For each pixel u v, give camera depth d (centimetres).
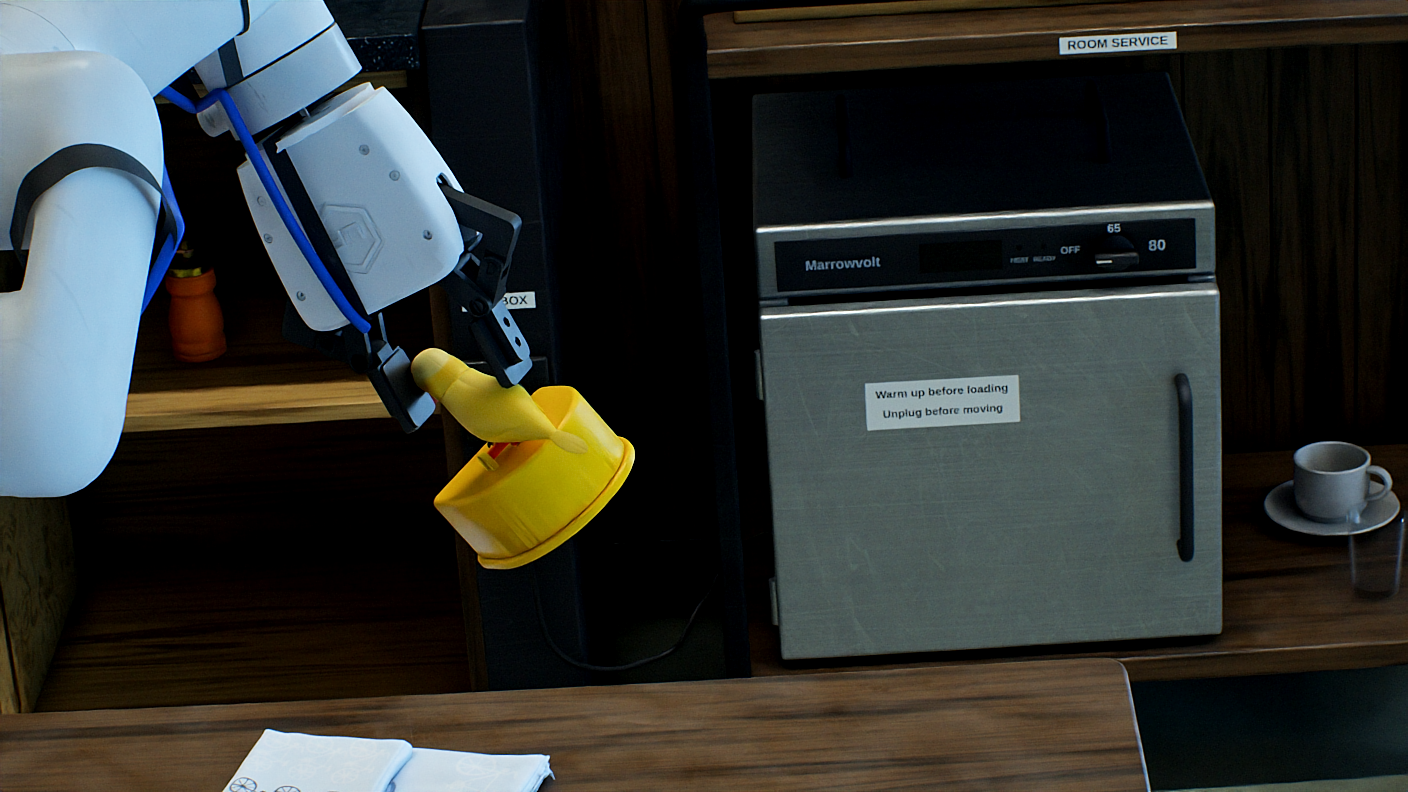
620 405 401.3
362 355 186.1
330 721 237.7
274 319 369.1
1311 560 373.9
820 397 347.3
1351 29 329.9
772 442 349.3
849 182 354.0
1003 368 345.8
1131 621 356.8
